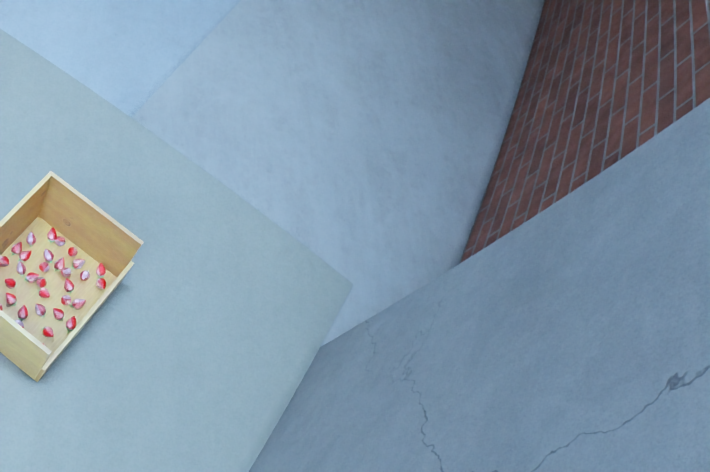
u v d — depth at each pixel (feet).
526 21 10.006
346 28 8.941
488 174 8.255
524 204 6.704
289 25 8.749
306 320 6.895
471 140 8.462
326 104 8.235
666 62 5.156
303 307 6.952
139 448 6.120
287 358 6.688
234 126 7.832
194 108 7.851
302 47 8.606
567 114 6.885
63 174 7.186
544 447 2.549
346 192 7.696
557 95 7.500
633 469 1.967
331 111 8.199
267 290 6.971
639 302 2.471
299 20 8.831
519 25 9.902
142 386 6.364
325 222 7.467
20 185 7.059
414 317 4.951
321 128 8.048
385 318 5.546
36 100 7.538
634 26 6.248
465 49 9.287
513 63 9.404
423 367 4.244
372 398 4.706
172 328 6.645
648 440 1.976
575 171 5.938
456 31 9.435
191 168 7.460
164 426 6.235
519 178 7.247
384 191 7.803
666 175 2.746
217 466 6.145
